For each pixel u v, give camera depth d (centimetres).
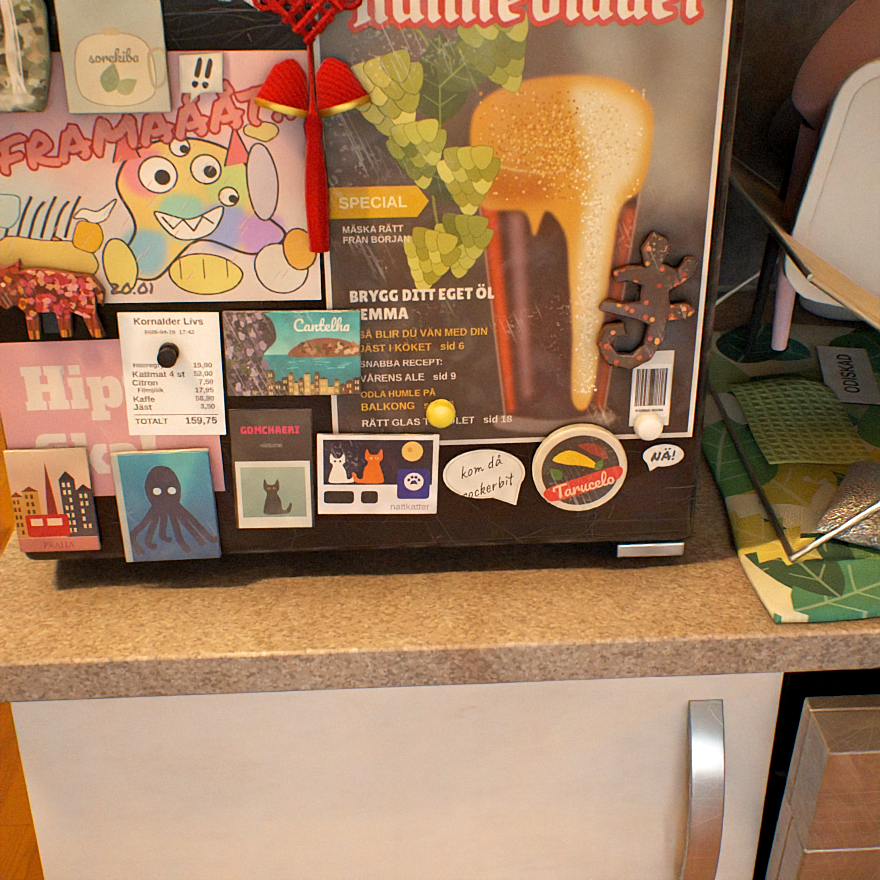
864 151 83.9
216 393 74.7
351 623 77.1
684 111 68.9
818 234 86.5
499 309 73.4
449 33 66.3
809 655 76.8
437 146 68.9
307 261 71.4
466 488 78.5
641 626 76.7
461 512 79.4
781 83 122.7
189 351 73.4
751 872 88.1
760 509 88.6
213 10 65.1
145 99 66.3
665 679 80.0
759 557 82.8
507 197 70.4
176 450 75.8
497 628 76.6
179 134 67.8
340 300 72.6
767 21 120.0
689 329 74.7
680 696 80.7
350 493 77.9
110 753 80.0
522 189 70.3
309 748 80.8
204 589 80.6
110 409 74.8
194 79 66.4
